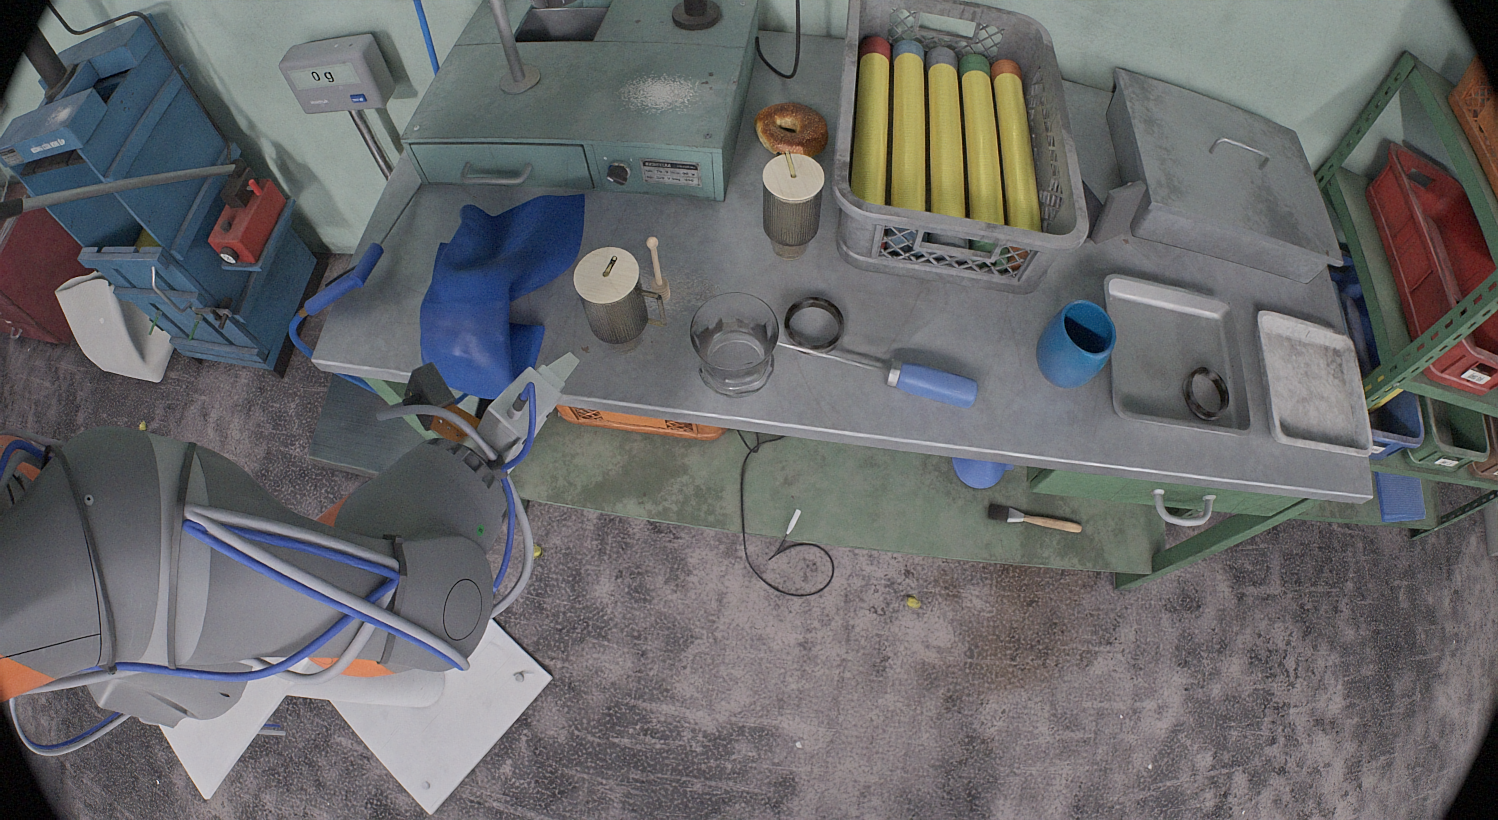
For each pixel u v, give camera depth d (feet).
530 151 2.792
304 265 5.737
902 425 2.587
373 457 5.098
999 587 4.975
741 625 4.899
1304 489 2.457
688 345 2.715
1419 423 3.233
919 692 4.693
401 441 5.151
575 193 3.013
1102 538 4.491
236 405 5.562
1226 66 2.974
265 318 5.274
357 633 1.219
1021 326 2.749
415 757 4.416
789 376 2.664
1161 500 2.896
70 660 0.700
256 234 4.382
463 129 2.766
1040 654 4.768
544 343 2.723
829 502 4.621
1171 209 2.659
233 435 5.443
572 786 4.427
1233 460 2.514
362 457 5.097
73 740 1.722
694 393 2.638
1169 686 4.606
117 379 5.693
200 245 4.261
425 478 1.635
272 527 1.046
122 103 3.045
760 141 3.121
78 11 2.932
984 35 3.296
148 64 3.173
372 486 1.579
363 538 1.277
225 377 5.679
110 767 4.059
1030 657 4.762
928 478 4.678
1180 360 2.687
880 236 2.615
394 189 3.064
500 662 4.730
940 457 4.734
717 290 2.809
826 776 4.470
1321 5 2.346
